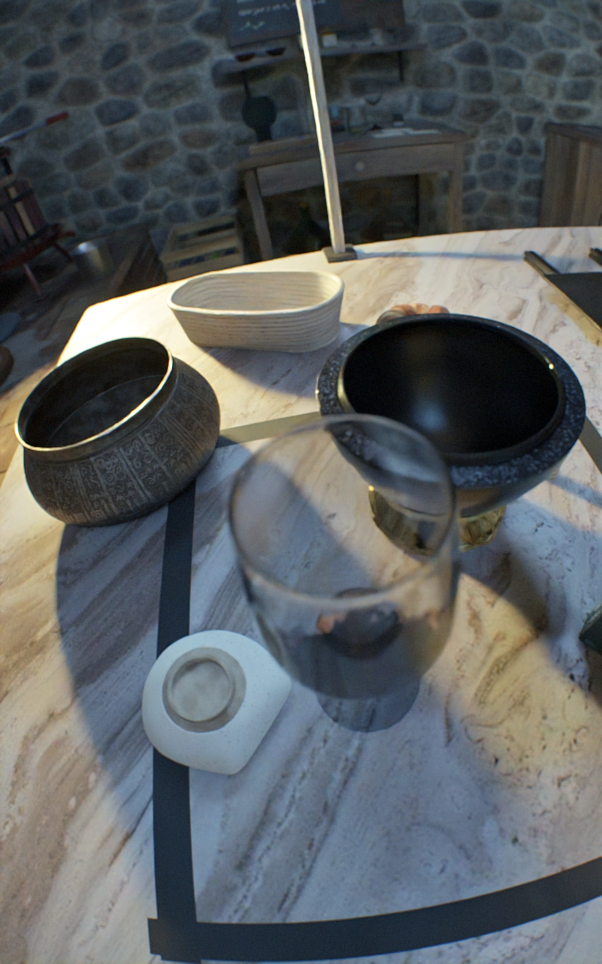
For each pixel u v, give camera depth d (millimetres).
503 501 269
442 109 1769
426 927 195
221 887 229
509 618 329
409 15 1399
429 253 777
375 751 282
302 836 249
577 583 336
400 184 2084
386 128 1641
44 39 1242
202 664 316
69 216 1951
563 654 301
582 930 167
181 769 289
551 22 1362
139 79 1510
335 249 795
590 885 188
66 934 199
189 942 201
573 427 263
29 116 1506
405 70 1621
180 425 405
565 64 1543
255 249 2275
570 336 555
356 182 2053
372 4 1337
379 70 1614
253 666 316
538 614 326
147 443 384
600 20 1296
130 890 228
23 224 1405
